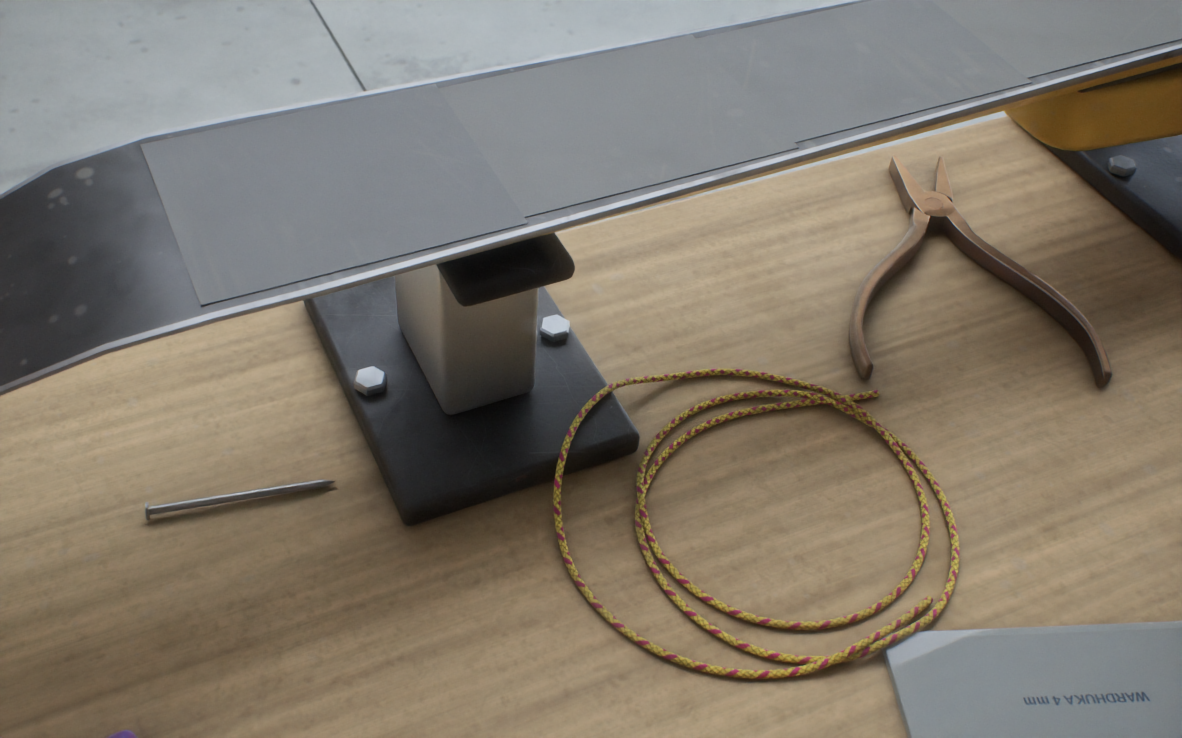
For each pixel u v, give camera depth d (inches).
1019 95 19.39
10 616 17.32
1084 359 21.89
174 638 17.19
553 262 16.89
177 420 19.92
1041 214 24.70
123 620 17.35
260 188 16.82
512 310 18.47
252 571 18.00
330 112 18.12
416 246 16.15
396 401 19.78
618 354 21.43
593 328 21.84
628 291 22.56
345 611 17.61
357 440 19.80
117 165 17.12
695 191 17.45
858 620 17.92
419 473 18.79
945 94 19.21
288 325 21.53
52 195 16.79
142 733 16.21
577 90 18.82
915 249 23.41
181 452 19.47
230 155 17.29
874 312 22.48
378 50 89.59
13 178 77.49
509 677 17.01
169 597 17.64
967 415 20.82
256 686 16.74
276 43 89.55
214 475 19.18
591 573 18.25
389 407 19.69
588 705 16.78
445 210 16.69
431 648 17.26
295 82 86.28
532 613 17.73
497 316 18.42
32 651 16.96
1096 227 24.49
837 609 18.03
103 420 19.85
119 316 15.18
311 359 20.99
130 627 17.28
